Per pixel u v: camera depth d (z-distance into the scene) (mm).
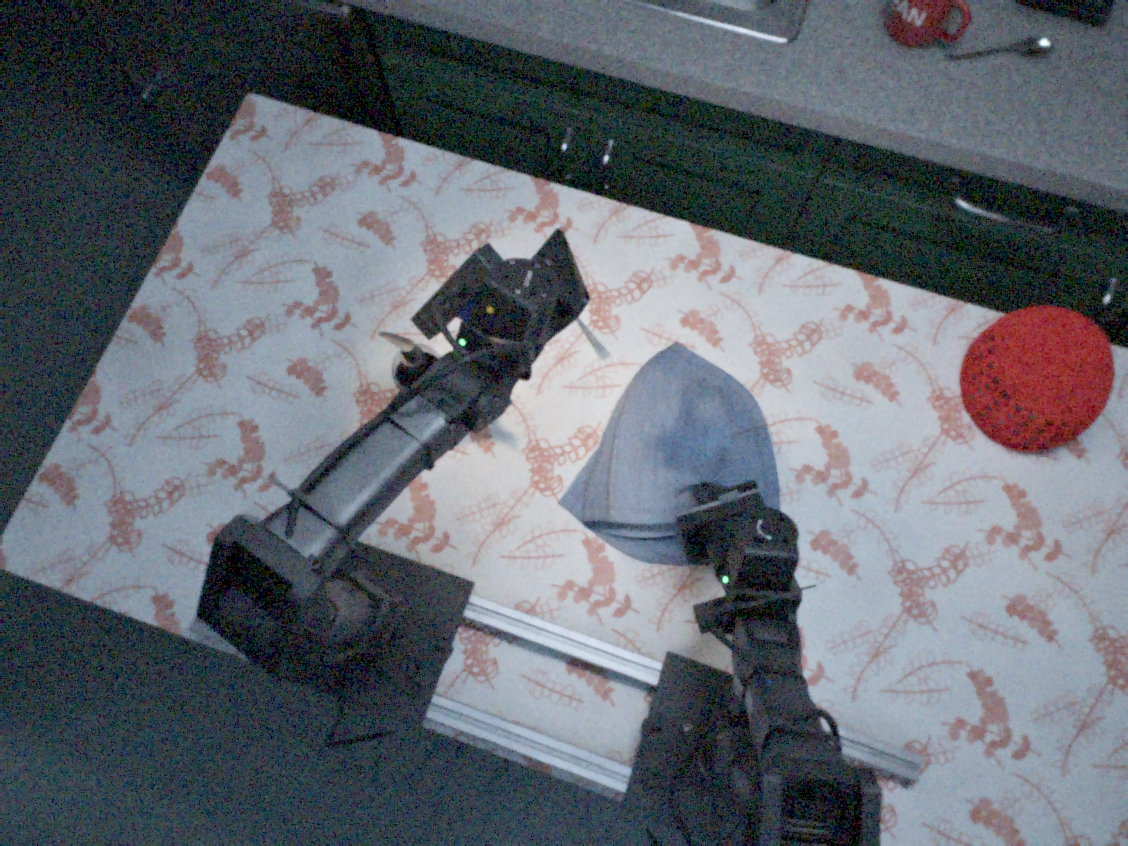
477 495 1132
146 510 1131
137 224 2106
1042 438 1086
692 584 1091
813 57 1138
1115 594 1080
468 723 1014
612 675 1057
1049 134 1094
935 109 1109
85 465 1152
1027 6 1158
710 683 1018
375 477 673
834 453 1143
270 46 1385
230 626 654
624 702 1047
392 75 1413
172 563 1109
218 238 1260
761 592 840
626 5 1169
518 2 1174
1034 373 1051
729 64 1136
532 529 1116
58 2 2325
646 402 1110
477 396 729
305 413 1171
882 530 1109
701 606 969
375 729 1728
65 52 2273
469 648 1070
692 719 997
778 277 1227
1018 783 1013
